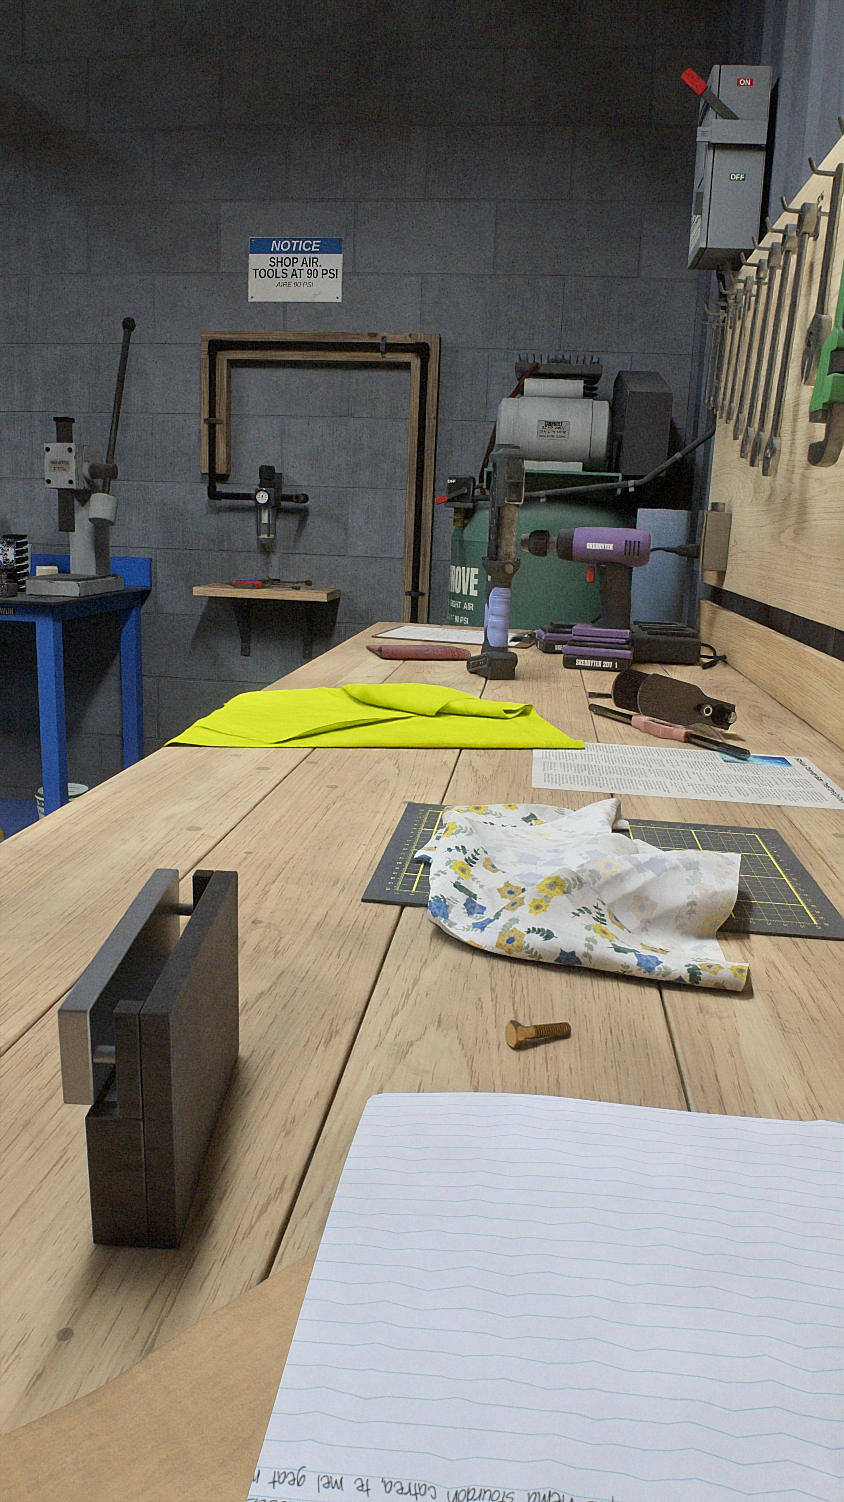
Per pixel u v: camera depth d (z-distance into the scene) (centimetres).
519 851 65.4
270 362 288.6
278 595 283.7
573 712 126.6
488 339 279.5
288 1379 25.4
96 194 283.8
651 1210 31.3
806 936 57.9
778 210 172.3
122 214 284.2
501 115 265.5
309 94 270.4
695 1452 23.2
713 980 50.4
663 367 275.2
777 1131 36.6
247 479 297.3
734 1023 47.5
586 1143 35.0
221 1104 38.9
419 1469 22.8
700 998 50.0
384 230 276.3
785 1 174.3
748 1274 28.7
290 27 266.9
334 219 277.3
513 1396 24.7
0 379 299.8
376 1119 37.1
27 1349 27.0
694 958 53.8
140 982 35.3
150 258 286.1
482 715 119.5
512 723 116.8
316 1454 23.3
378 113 269.3
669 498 283.0
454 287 277.5
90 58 275.2
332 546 298.6
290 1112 39.0
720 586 191.5
